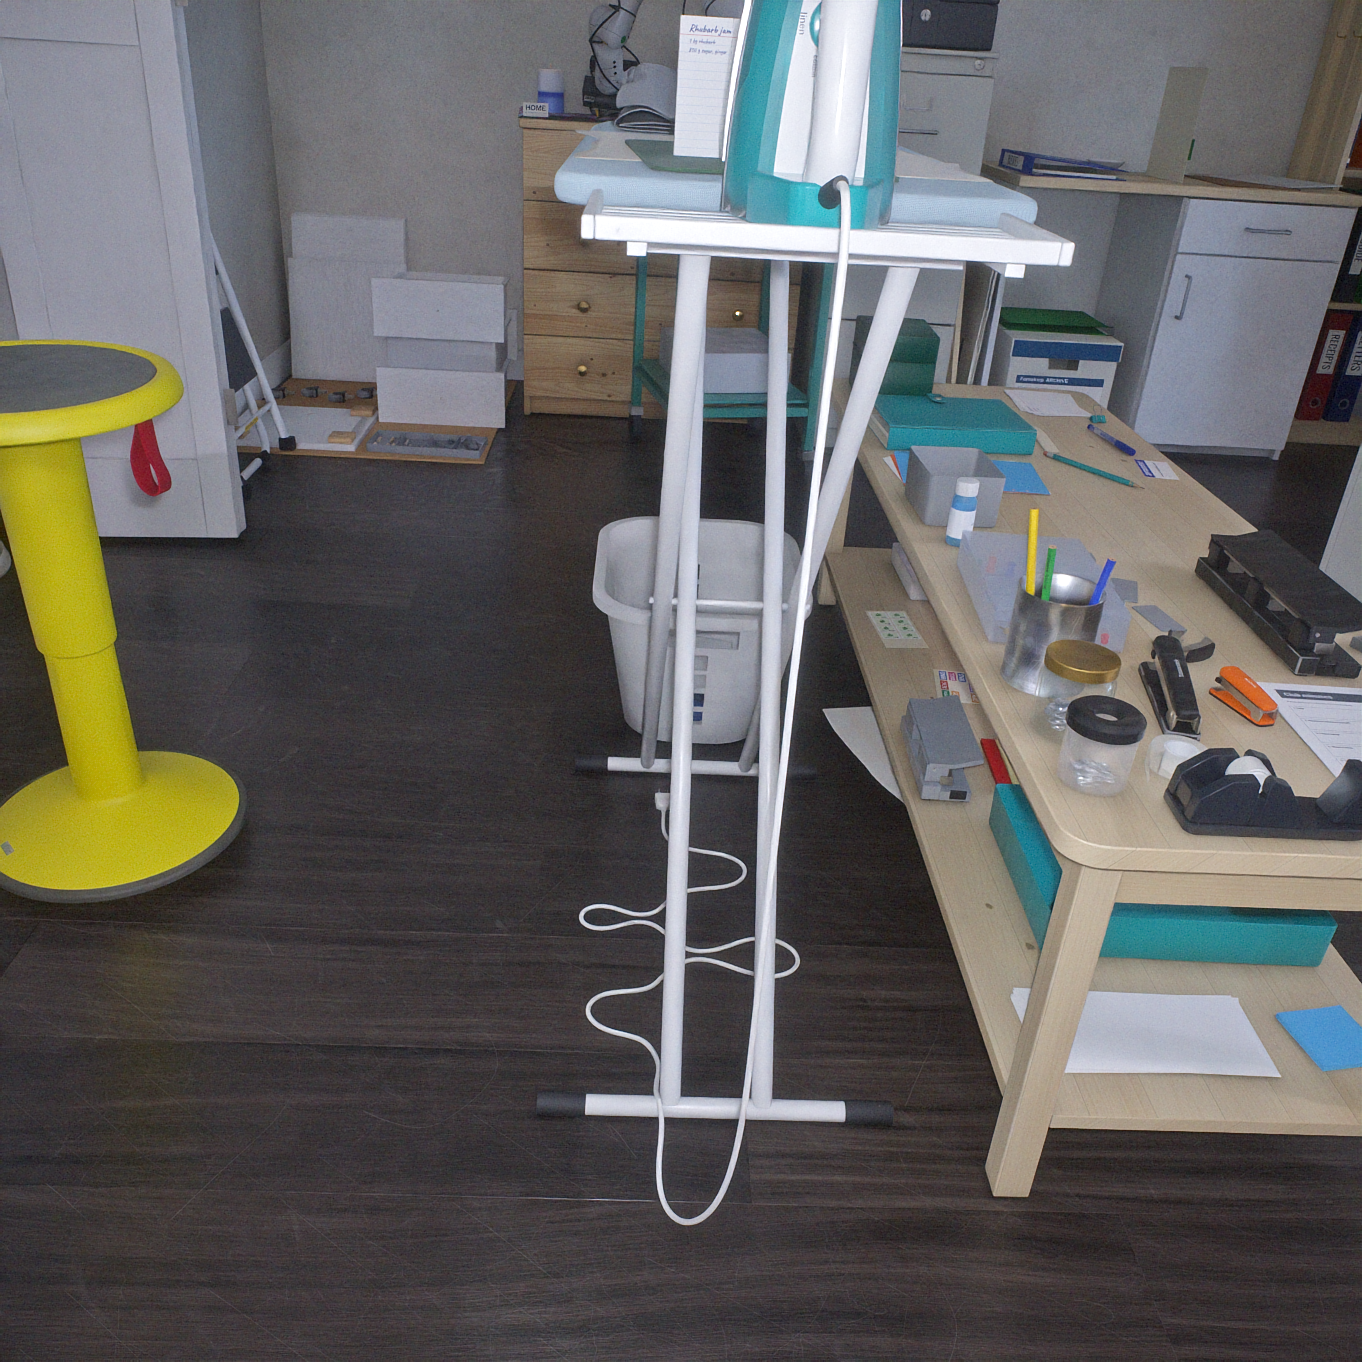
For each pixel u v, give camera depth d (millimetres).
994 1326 1047
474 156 3561
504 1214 1118
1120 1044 1184
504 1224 1109
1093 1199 1171
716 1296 1057
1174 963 1309
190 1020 1313
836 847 1670
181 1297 1028
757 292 3339
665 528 1160
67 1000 1329
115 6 2038
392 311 3209
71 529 1342
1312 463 3533
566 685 2047
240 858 1572
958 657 1383
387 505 2775
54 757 1759
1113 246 3653
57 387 1252
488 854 1610
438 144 3544
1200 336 3346
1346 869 938
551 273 3306
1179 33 3435
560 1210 1126
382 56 3432
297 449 3085
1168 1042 1190
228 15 3121
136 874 1466
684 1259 1087
